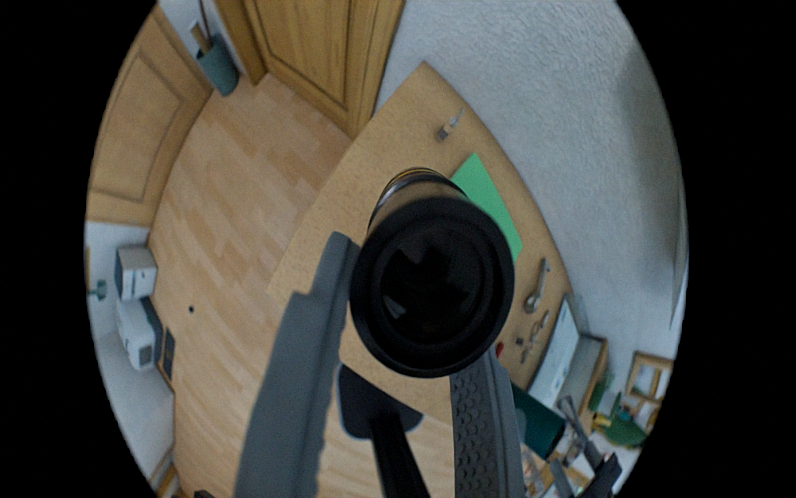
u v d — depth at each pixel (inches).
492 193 11.78
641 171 2.94
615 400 7.22
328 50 21.94
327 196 10.12
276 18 18.91
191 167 33.32
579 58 3.59
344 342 10.31
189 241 33.81
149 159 19.60
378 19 9.78
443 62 10.63
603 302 11.27
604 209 7.28
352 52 20.10
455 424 2.27
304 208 41.02
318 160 41.51
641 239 4.41
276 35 23.11
